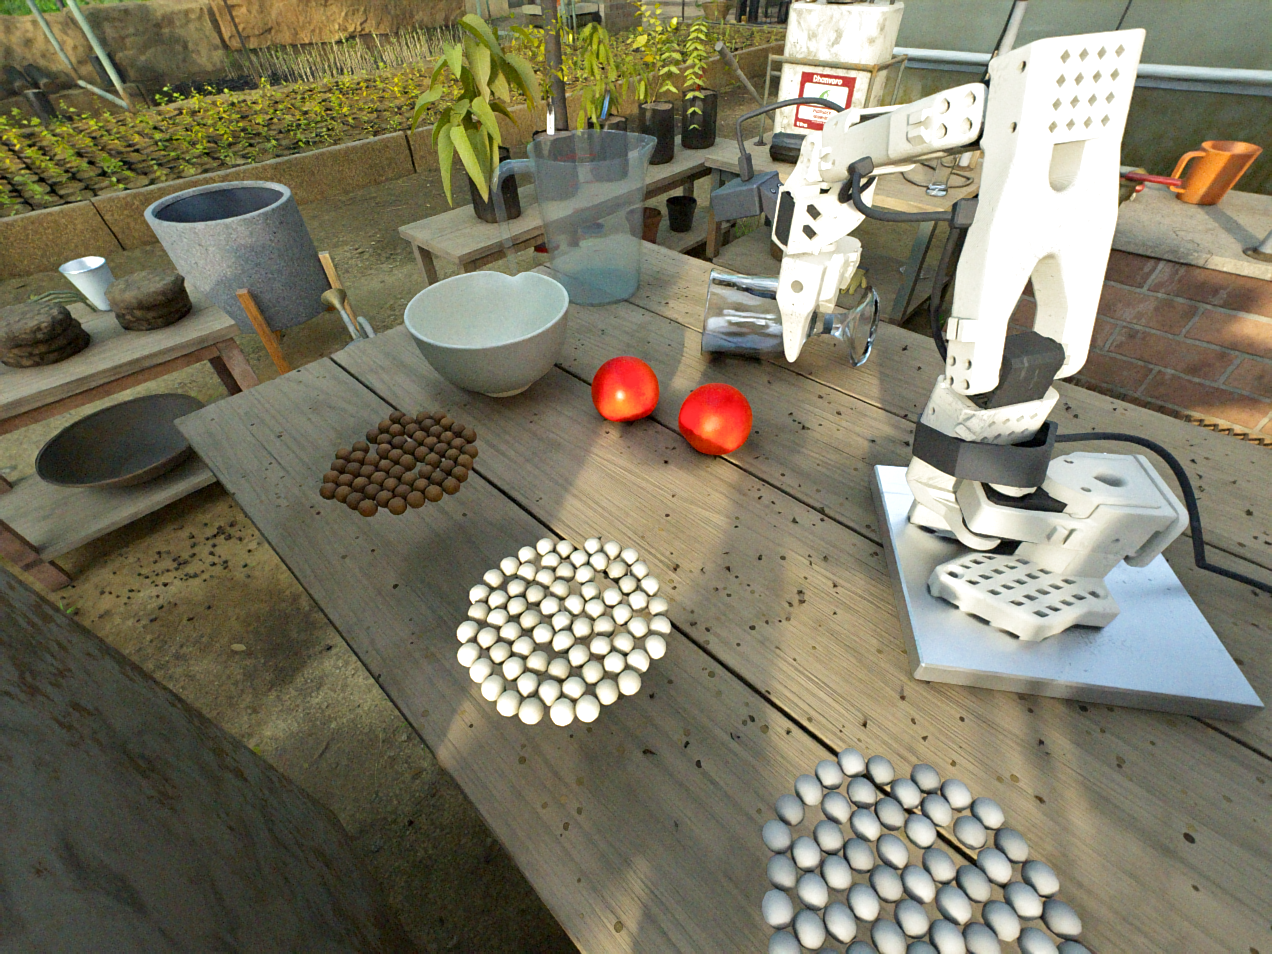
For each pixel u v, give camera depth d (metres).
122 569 1.391
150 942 0.306
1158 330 1.413
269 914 0.456
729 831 0.258
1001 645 0.302
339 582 0.363
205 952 0.344
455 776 0.278
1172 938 0.230
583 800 0.269
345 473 0.328
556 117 2.229
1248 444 0.436
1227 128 2.300
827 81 1.879
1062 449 0.437
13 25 5.352
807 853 0.186
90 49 5.730
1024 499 0.294
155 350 1.248
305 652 1.213
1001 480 0.289
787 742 0.285
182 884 0.372
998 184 0.244
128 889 0.319
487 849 0.948
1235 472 0.415
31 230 2.540
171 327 1.320
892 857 0.186
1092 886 0.242
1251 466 0.419
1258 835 0.255
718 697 0.303
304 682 1.164
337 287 2.016
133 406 1.554
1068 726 0.289
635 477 0.426
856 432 0.457
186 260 1.700
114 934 0.286
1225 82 2.345
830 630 0.330
